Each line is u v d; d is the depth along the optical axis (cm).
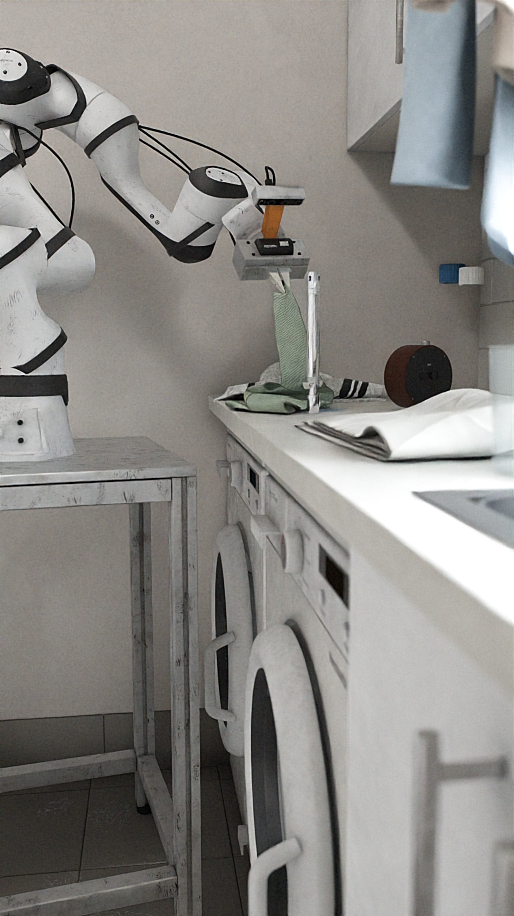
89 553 192.6
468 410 83.7
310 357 135.0
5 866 163.9
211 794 190.0
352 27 181.4
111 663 196.6
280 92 185.6
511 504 60.4
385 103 158.2
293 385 147.0
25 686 194.5
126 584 194.7
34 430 139.0
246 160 186.4
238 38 183.0
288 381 146.7
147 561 174.7
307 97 186.6
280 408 134.3
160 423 191.1
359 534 57.2
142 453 146.7
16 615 192.1
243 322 190.9
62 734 196.3
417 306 196.0
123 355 188.1
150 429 191.0
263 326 191.6
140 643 176.4
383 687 59.6
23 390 138.7
